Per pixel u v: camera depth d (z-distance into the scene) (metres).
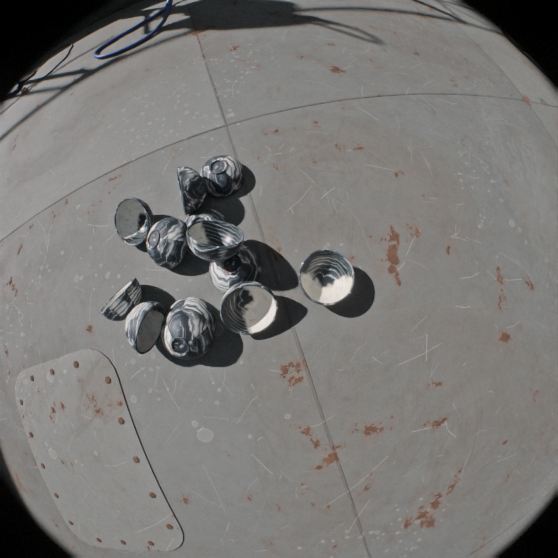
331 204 0.605
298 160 0.623
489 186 0.622
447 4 0.836
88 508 0.480
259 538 0.487
